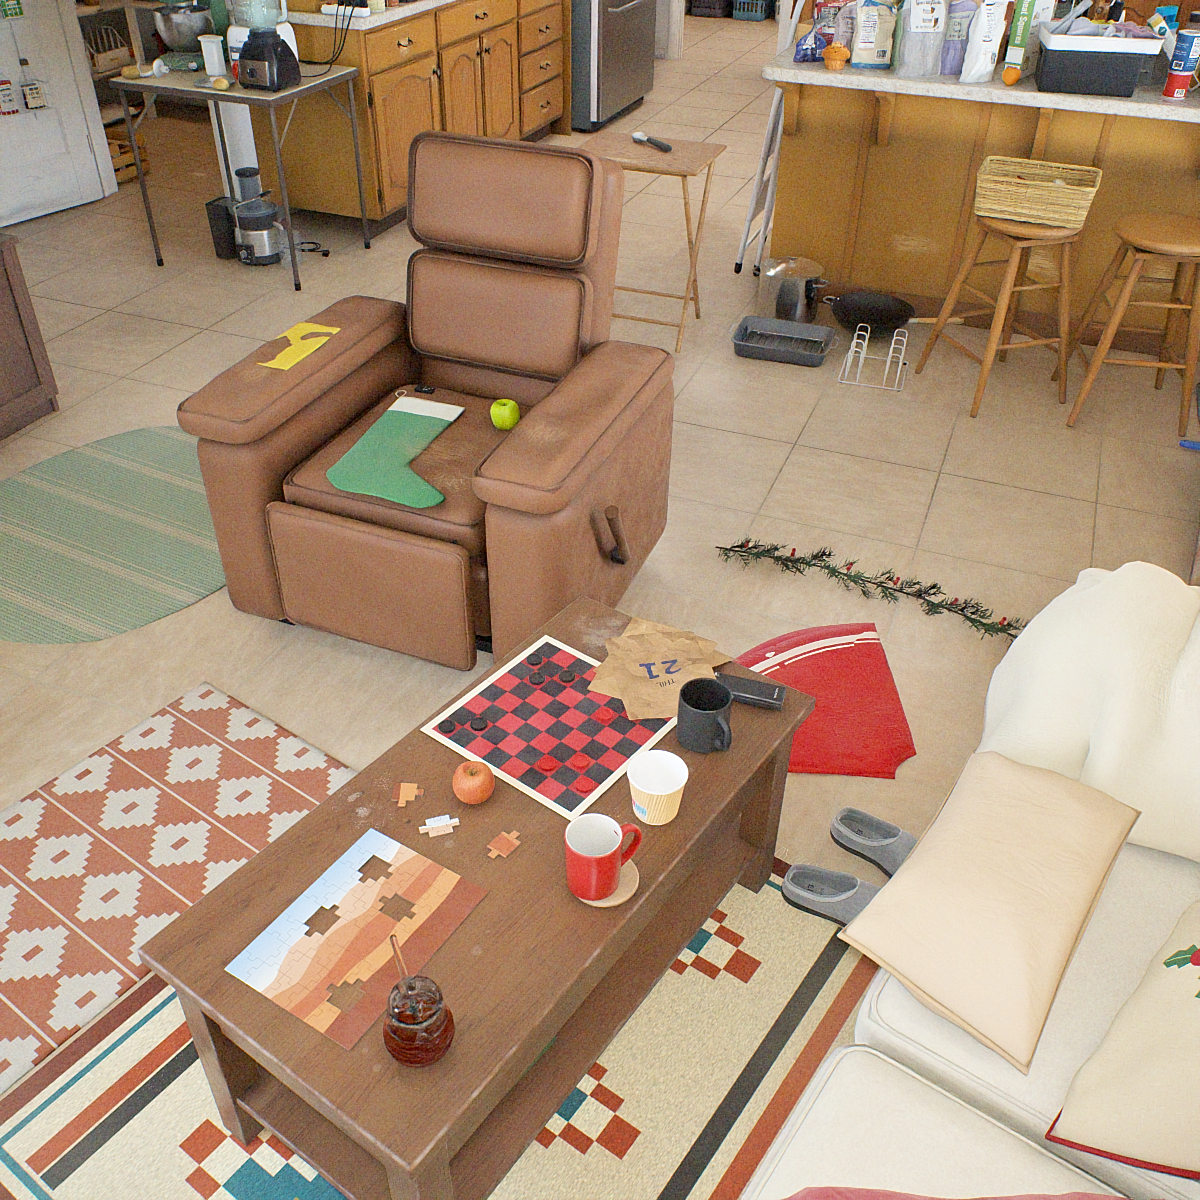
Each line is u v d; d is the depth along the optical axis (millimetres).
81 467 3415
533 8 5830
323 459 2527
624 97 6769
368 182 4897
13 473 3391
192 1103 1804
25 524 3157
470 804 1711
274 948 1496
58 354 4070
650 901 1598
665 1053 1885
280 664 2691
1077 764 1745
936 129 4048
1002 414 3790
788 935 2079
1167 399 3897
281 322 4329
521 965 1483
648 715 1864
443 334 2791
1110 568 3063
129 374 3946
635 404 2474
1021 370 4071
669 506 3289
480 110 5560
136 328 4265
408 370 2968
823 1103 1365
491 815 1694
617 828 1544
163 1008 1940
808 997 1975
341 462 2496
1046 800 1585
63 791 2344
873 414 3777
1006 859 1473
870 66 3858
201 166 5974
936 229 4238
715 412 3773
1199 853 1623
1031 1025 1326
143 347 4129
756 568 3040
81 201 5394
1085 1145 1291
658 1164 1735
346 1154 1612
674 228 5273
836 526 3215
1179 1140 1197
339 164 4901
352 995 1443
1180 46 3481
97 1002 1948
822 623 2848
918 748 2489
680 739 1815
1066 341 3741
